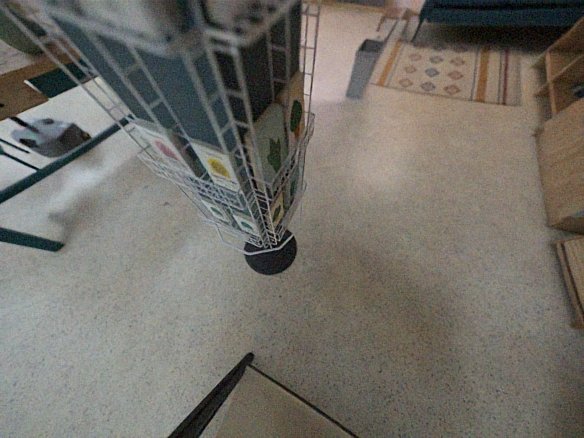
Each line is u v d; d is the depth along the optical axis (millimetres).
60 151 1696
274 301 1168
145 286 1222
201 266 1277
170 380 1004
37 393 1010
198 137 336
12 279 1264
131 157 1764
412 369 1016
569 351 1073
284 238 1341
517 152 1738
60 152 1701
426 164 1697
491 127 1900
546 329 1113
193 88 248
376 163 1713
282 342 1068
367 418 933
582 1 2176
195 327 1109
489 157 1719
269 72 306
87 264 1297
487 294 1189
